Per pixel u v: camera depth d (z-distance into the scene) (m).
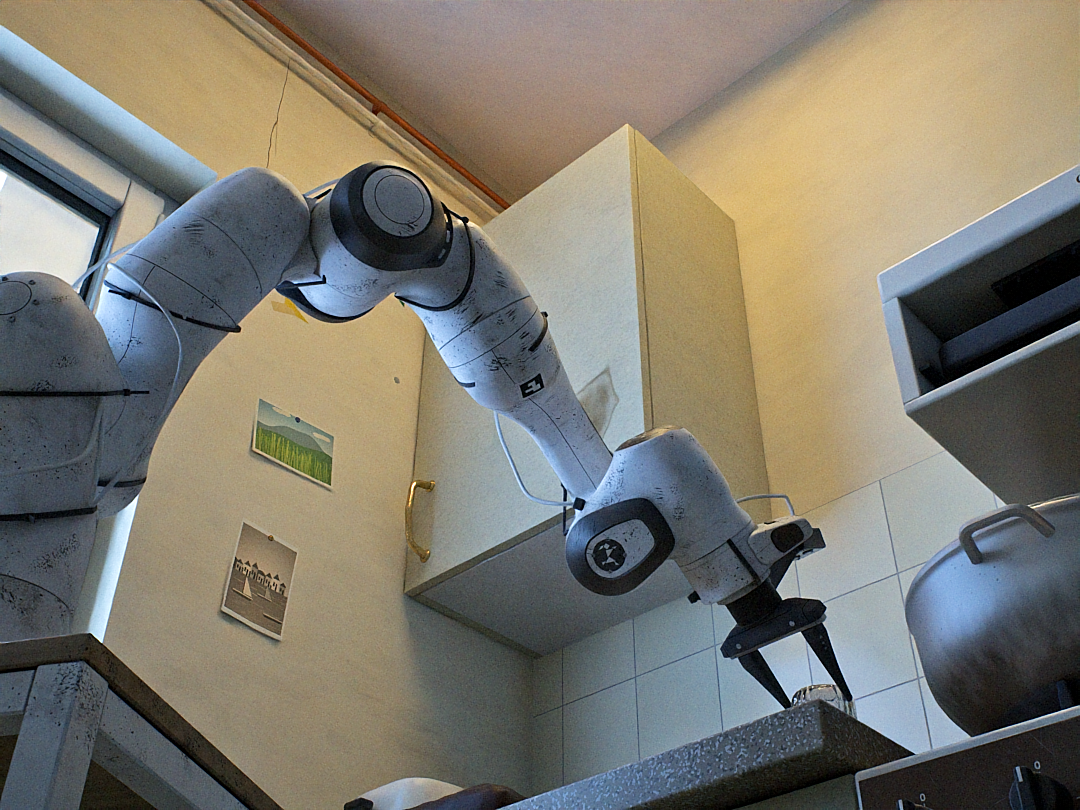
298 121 2.173
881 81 2.107
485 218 2.516
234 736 1.538
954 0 2.072
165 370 1.059
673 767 0.942
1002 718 0.893
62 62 1.799
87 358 0.951
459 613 1.914
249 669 1.598
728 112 2.379
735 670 1.737
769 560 1.203
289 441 1.824
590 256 1.929
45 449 0.922
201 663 1.546
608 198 1.970
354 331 2.047
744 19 2.302
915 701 1.520
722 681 1.745
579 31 2.323
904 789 0.822
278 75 2.186
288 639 1.667
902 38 2.120
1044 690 0.857
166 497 1.613
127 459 1.046
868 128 2.075
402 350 2.124
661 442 1.201
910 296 1.337
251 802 0.789
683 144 2.436
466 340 1.202
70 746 0.605
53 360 0.924
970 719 0.924
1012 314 1.260
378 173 1.118
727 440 1.819
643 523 1.193
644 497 1.203
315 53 2.255
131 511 1.572
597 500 1.223
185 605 1.564
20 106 1.830
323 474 1.848
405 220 1.112
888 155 2.011
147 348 1.060
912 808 0.781
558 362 1.248
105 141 1.904
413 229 1.118
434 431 2.013
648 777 0.954
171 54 1.991
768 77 2.340
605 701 1.885
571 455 1.321
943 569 0.924
